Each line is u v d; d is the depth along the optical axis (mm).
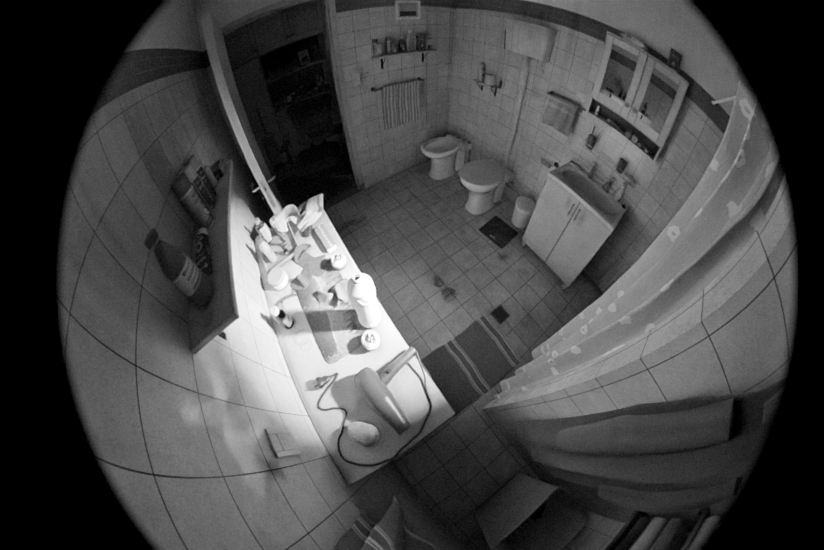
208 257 356
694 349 170
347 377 740
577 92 1145
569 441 423
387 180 2607
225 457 216
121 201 119
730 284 106
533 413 778
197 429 192
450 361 1604
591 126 1227
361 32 1206
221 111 966
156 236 184
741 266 85
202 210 382
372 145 2179
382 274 1963
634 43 476
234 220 837
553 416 650
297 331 815
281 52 1631
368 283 662
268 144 2337
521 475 1123
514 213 2181
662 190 961
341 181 2628
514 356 1608
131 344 117
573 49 921
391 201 2416
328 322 835
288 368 748
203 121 611
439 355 1622
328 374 741
